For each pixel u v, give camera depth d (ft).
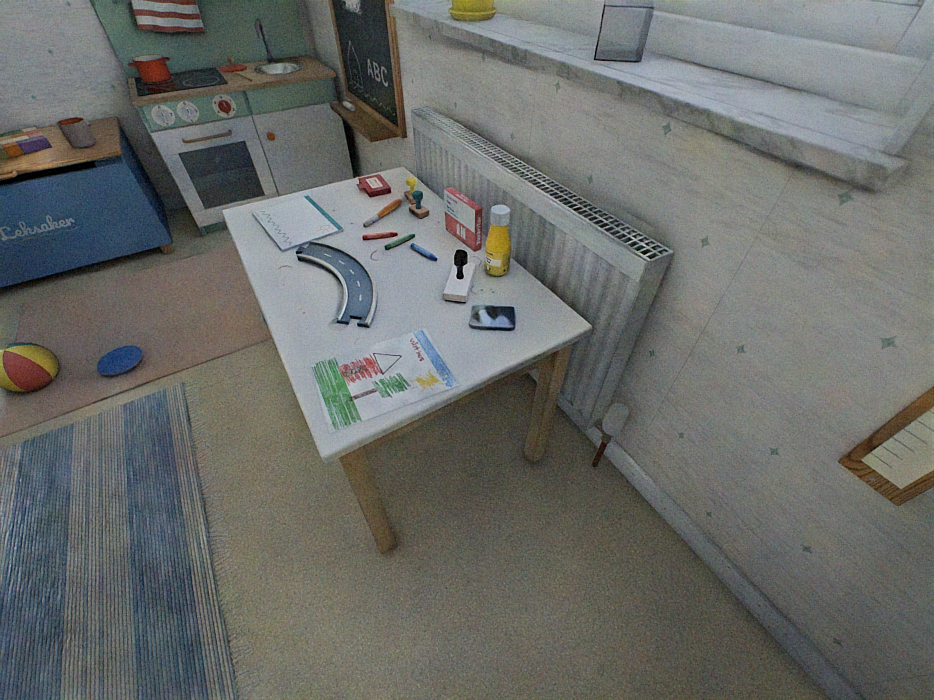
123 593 2.977
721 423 2.560
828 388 1.957
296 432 3.912
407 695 2.603
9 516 3.353
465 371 2.286
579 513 3.389
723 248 2.136
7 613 2.891
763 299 2.060
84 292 5.315
